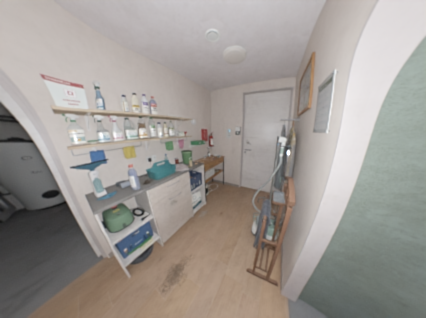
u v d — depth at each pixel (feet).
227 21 2.591
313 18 2.368
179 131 6.232
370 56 1.075
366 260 1.635
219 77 6.161
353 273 1.779
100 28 2.546
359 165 1.367
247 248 4.217
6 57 1.889
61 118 2.335
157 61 4.295
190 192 5.489
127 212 3.137
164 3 2.095
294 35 2.898
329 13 1.835
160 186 3.892
